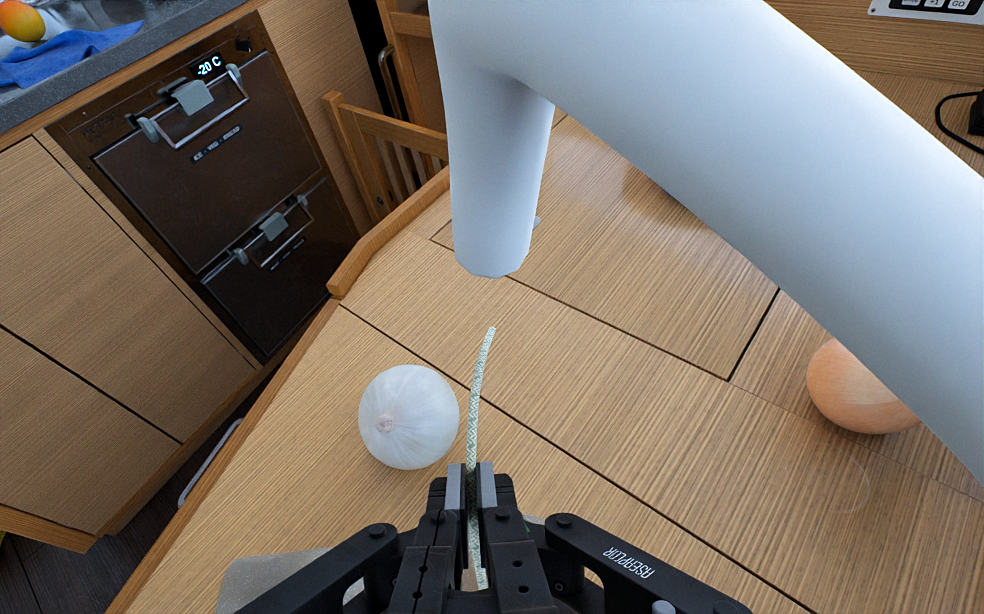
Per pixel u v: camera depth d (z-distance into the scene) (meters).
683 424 0.412
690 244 0.540
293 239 1.306
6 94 0.851
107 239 0.977
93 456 1.100
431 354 0.504
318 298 1.522
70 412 1.028
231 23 1.036
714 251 0.528
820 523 0.348
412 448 0.380
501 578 0.113
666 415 0.420
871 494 0.354
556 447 0.424
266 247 1.295
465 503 0.168
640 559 0.124
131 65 0.913
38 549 1.276
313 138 1.314
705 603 0.108
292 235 1.308
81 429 1.058
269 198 1.251
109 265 0.996
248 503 0.432
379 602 0.139
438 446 0.386
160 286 1.100
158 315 1.119
